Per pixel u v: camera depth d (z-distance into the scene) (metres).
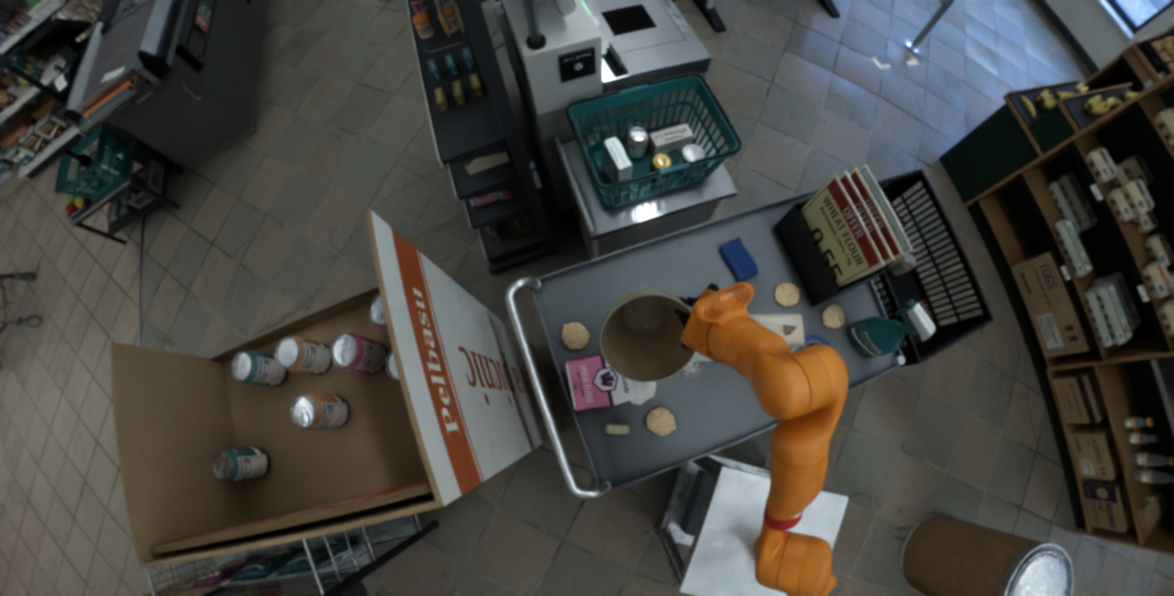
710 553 1.082
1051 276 1.538
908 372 1.812
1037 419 1.717
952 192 2.016
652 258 1.063
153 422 0.541
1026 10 2.427
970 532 1.340
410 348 0.520
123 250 2.106
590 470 1.773
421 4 1.198
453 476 0.504
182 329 1.961
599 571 1.675
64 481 1.754
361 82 2.268
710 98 1.180
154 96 1.585
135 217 1.992
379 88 2.248
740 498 1.113
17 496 1.721
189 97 1.722
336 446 0.729
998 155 1.652
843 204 0.788
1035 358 1.759
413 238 2.021
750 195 2.023
